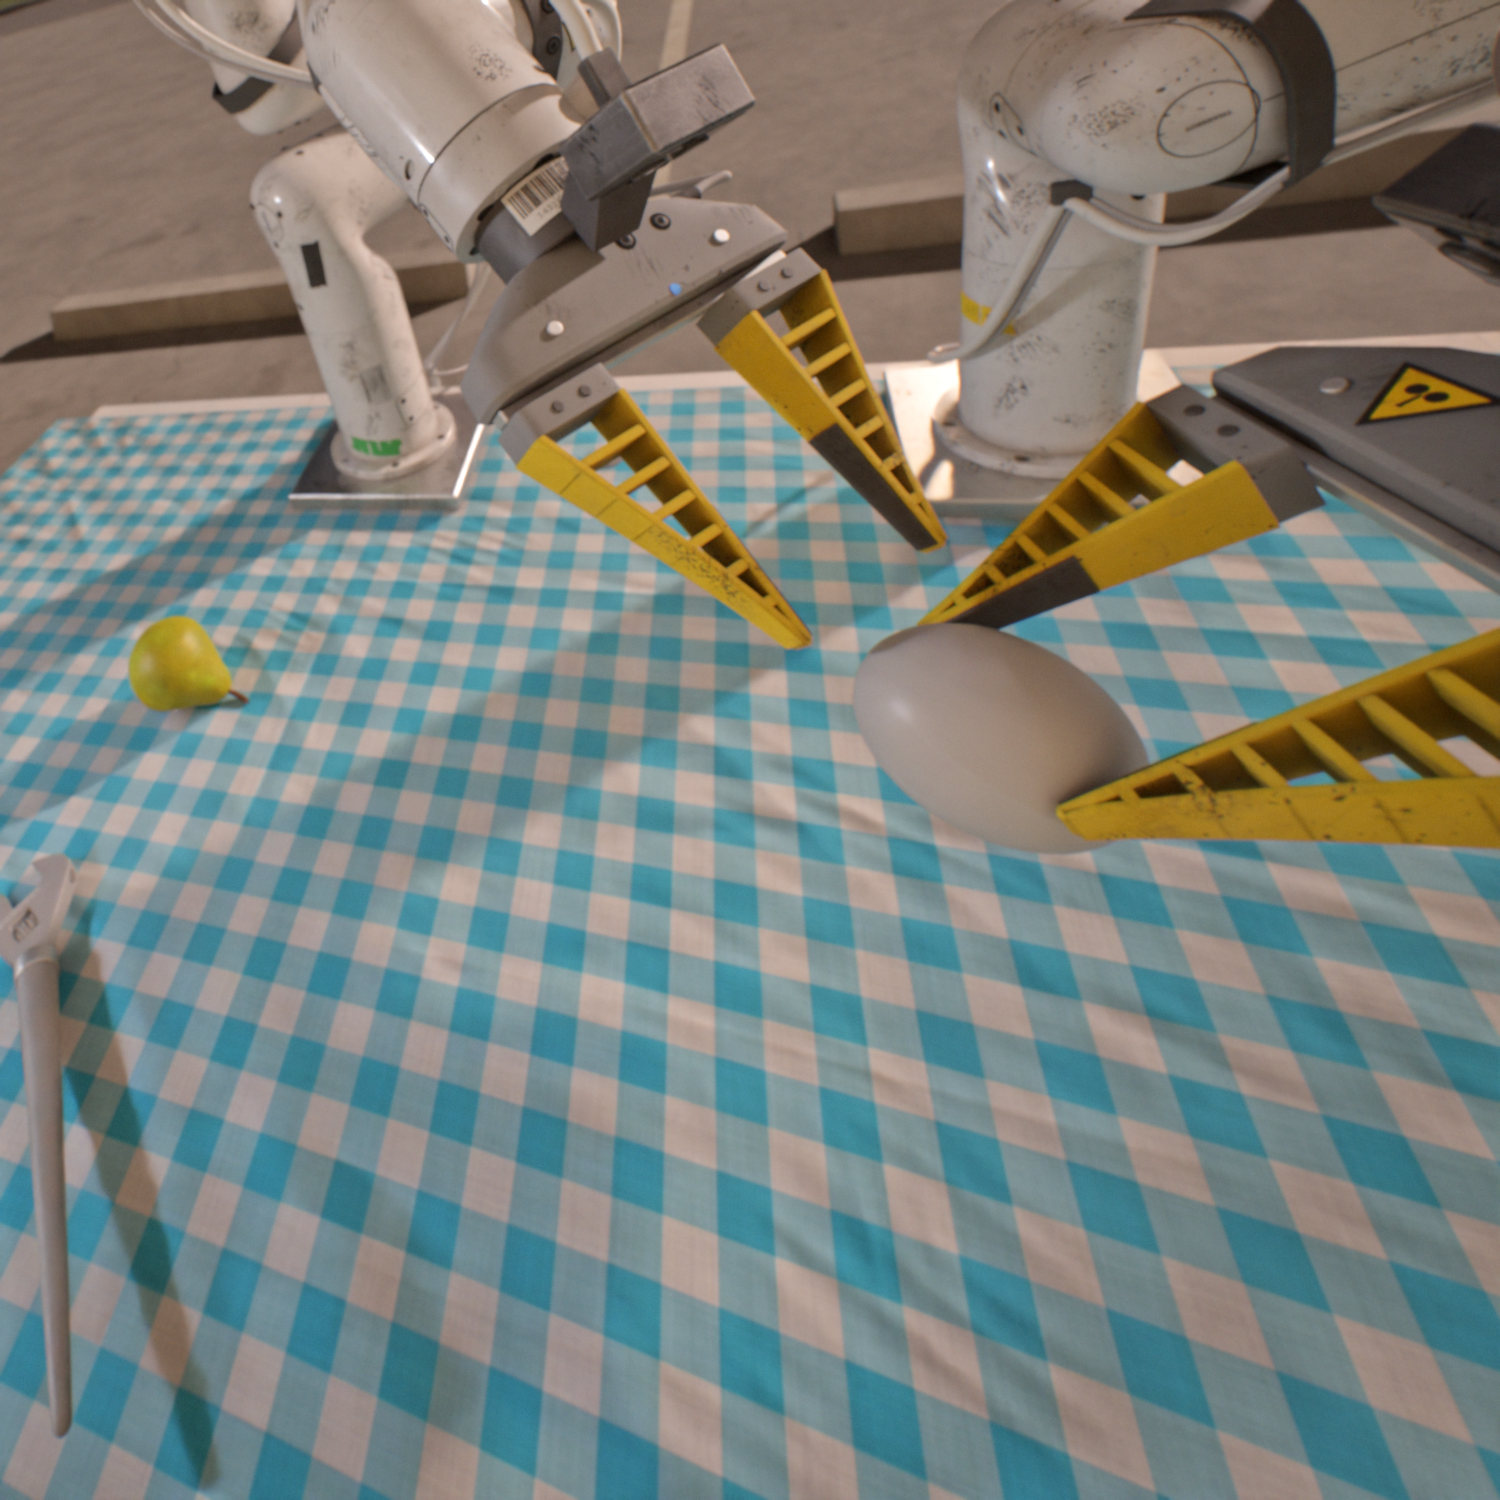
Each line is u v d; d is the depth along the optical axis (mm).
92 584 899
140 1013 540
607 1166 427
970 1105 414
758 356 357
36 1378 428
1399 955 424
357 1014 506
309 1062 494
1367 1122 386
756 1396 365
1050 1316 364
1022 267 576
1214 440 305
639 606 682
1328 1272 359
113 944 580
